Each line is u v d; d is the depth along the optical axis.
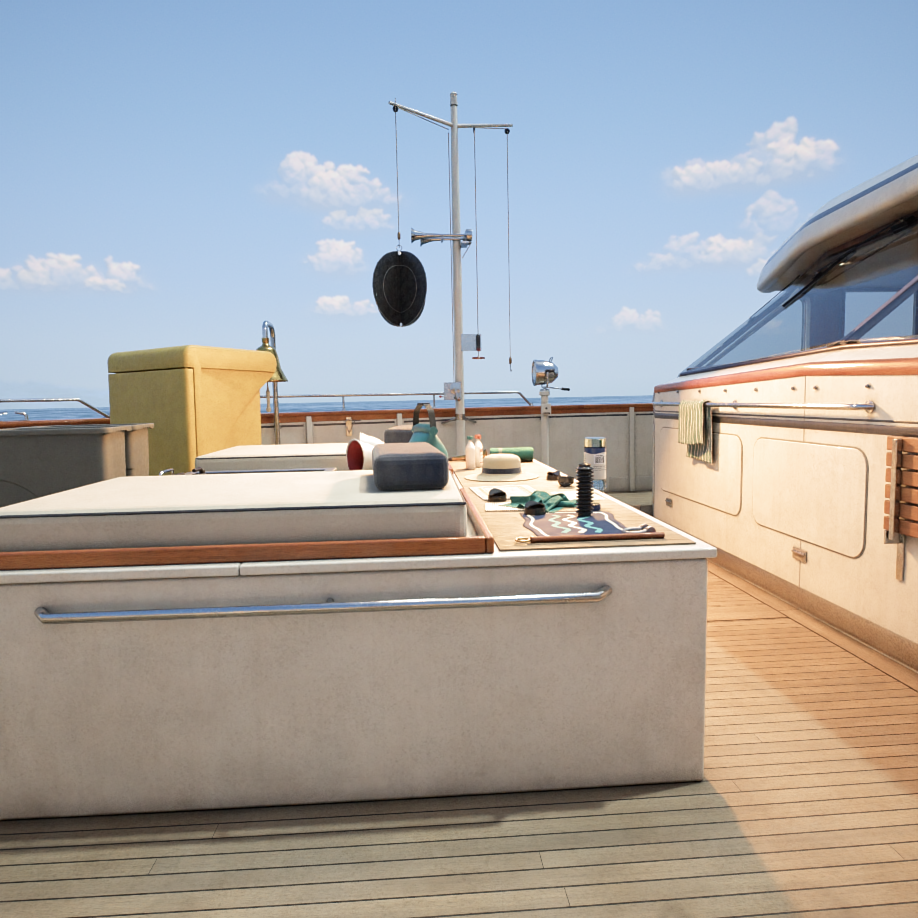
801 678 2.161
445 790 1.551
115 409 4.105
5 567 1.450
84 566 1.462
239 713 1.502
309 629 1.495
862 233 4.028
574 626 1.535
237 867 1.334
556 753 1.561
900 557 2.224
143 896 1.257
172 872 1.322
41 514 1.503
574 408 6.341
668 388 4.212
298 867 1.331
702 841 1.382
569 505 2.099
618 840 1.392
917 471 2.146
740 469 3.312
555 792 1.568
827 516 2.618
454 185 5.621
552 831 1.426
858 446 2.431
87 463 2.546
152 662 1.479
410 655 1.516
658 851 1.355
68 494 1.775
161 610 1.414
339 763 1.529
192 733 1.500
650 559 1.518
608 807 1.505
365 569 1.476
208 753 1.506
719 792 1.551
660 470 4.392
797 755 1.701
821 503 2.655
